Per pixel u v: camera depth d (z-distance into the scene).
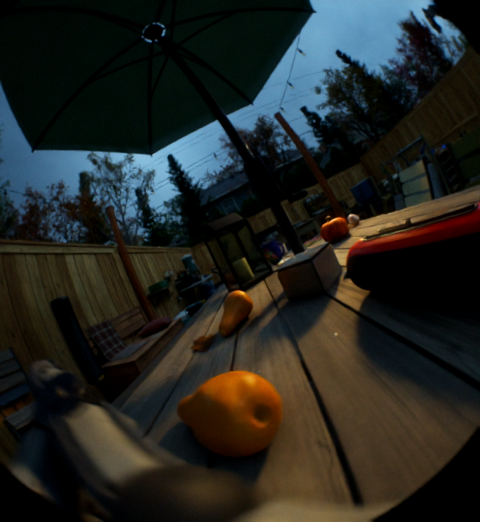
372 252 0.184
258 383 0.107
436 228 0.101
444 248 0.088
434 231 0.102
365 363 0.118
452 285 0.080
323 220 6.495
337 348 0.163
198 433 0.081
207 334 0.431
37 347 0.949
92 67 0.710
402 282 0.140
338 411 0.088
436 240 0.098
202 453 0.094
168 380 0.259
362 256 0.200
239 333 0.350
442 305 0.097
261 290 0.619
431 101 1.957
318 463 0.052
